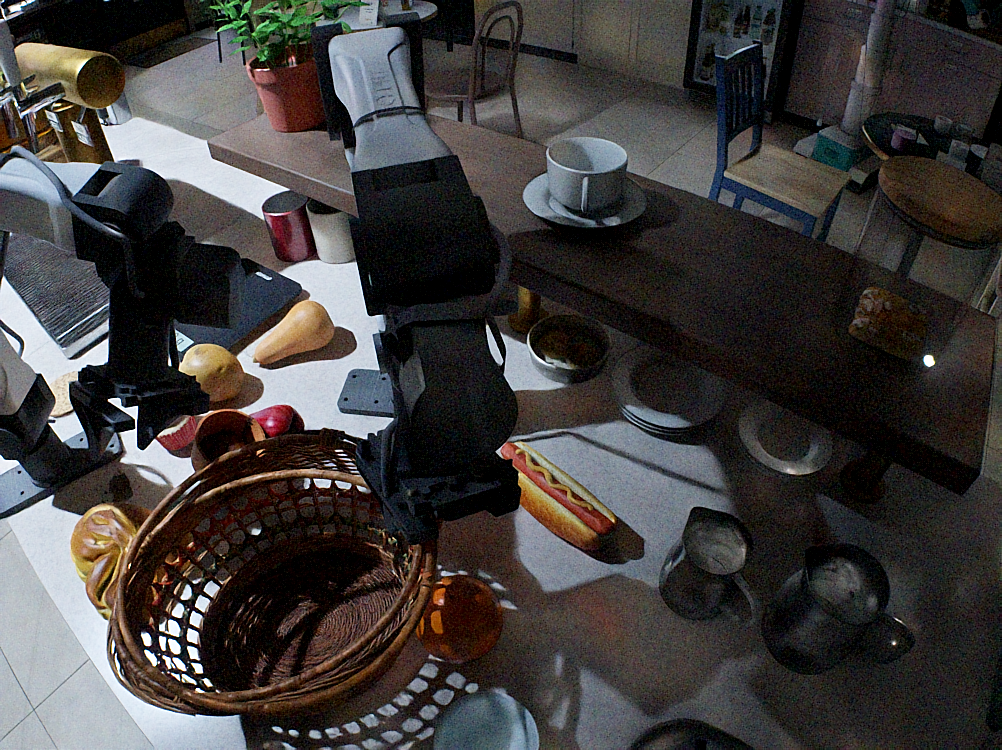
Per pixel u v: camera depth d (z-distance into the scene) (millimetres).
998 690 377
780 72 3227
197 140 1436
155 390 508
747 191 2103
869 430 474
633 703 507
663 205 710
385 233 339
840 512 631
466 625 495
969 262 2473
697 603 534
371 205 344
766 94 3341
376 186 374
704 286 598
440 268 357
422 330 325
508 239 666
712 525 563
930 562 573
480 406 322
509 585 599
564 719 501
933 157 1617
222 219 1134
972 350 519
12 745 1169
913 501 631
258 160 853
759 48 2067
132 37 5503
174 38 5892
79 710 1264
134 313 491
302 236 985
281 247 990
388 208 343
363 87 414
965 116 2730
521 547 630
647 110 3650
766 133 3423
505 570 611
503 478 423
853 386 494
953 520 606
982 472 1655
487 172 779
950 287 2336
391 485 412
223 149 902
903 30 2697
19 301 990
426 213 343
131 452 732
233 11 747
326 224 945
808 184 2055
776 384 515
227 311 501
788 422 706
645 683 519
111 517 605
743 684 509
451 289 371
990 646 493
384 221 339
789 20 2990
